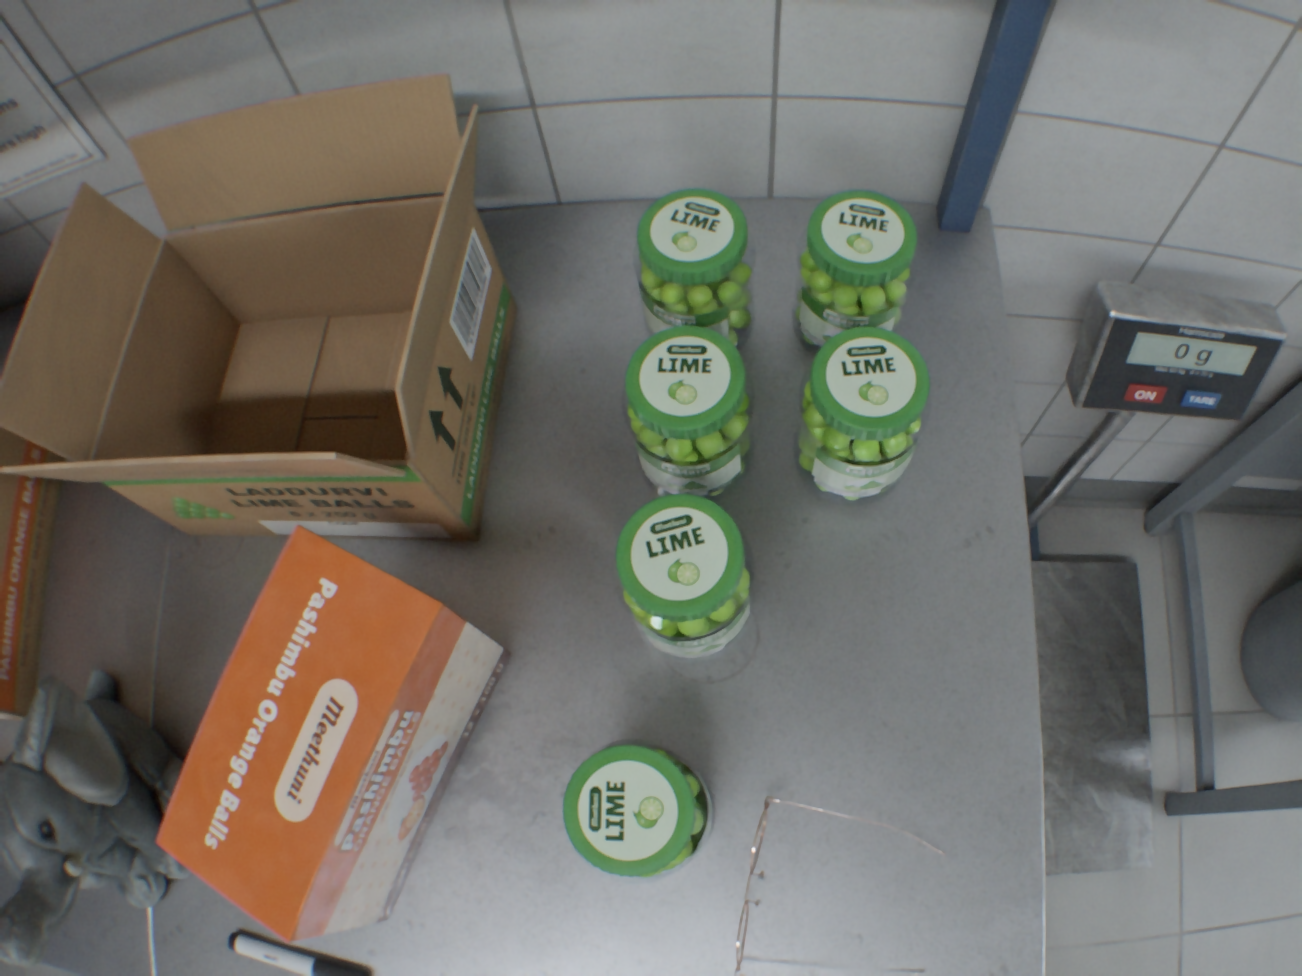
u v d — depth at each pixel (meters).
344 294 0.725
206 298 0.682
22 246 0.667
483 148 0.708
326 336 0.758
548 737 0.698
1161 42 0.575
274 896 0.494
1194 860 1.538
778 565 0.735
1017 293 0.979
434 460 0.608
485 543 0.727
